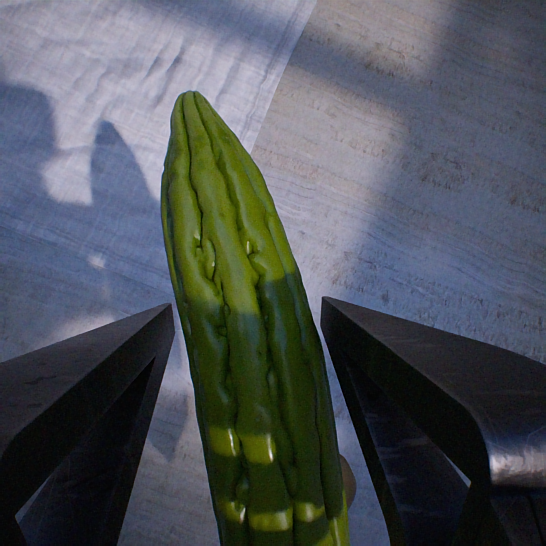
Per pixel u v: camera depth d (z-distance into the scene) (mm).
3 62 297
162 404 267
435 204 311
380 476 93
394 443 95
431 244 305
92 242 280
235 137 129
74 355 82
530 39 346
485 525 57
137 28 311
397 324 97
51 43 303
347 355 113
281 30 323
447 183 315
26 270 274
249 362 107
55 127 292
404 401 78
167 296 280
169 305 123
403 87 326
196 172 117
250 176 124
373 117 319
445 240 307
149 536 253
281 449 108
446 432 64
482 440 56
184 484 260
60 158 288
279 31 323
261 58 317
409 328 94
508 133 328
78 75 300
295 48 323
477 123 327
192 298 112
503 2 350
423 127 321
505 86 335
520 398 60
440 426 66
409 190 311
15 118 290
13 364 77
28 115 291
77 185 286
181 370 272
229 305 110
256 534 108
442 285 300
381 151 314
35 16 305
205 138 123
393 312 293
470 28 342
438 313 296
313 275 292
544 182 323
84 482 88
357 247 299
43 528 81
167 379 270
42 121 292
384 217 305
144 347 102
